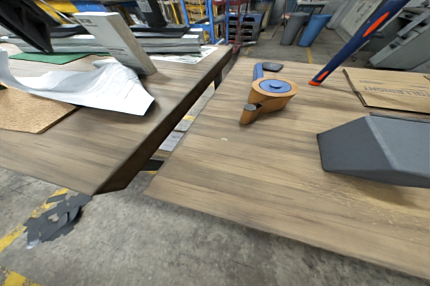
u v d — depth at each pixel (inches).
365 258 4.21
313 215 5.00
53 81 7.28
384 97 9.73
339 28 134.59
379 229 4.70
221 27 105.17
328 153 6.18
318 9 142.13
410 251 4.31
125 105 5.91
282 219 4.92
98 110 7.13
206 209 5.15
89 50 12.88
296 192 5.56
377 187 5.67
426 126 4.52
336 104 9.61
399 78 11.67
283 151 6.93
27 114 6.72
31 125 6.18
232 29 104.92
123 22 6.92
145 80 9.37
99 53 12.91
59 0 65.49
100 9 65.27
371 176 4.97
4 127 6.10
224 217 4.97
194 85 8.87
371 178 5.36
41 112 6.82
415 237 4.55
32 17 6.78
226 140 7.44
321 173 6.11
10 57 12.32
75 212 28.25
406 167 3.52
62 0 65.21
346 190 5.60
